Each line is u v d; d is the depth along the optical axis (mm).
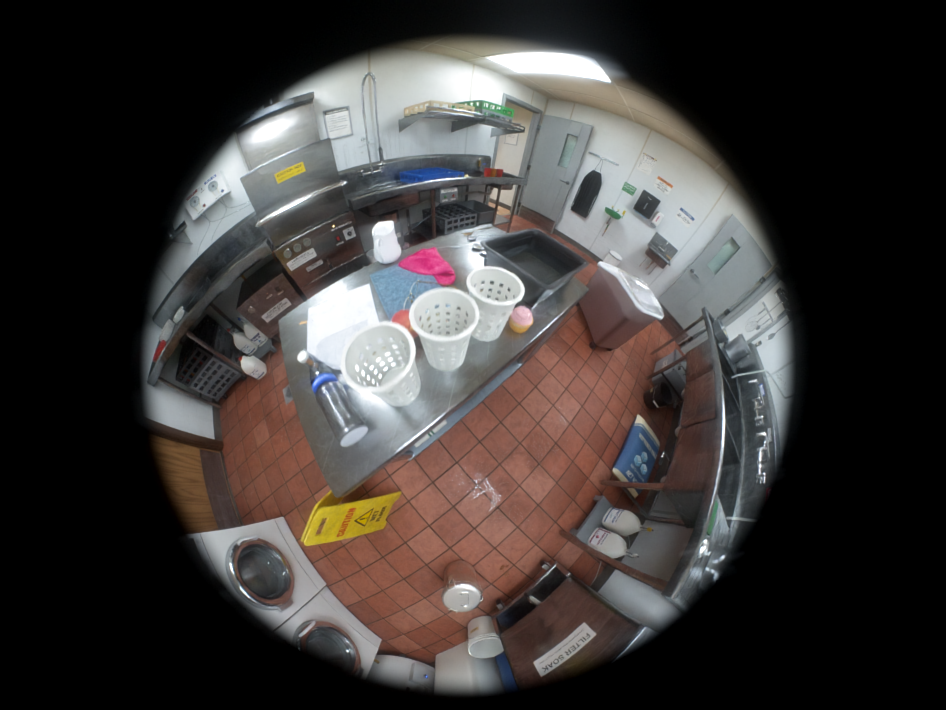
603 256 2388
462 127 1071
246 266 612
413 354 243
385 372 363
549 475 1088
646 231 1576
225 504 490
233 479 683
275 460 890
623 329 1223
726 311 1014
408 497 961
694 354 892
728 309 975
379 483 978
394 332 272
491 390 1071
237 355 1072
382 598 584
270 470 841
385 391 239
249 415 979
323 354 373
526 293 472
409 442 317
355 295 464
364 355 281
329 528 460
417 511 929
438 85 595
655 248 1560
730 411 530
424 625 506
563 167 1745
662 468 1046
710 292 1128
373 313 438
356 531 612
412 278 504
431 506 951
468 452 1130
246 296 818
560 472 1097
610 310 1287
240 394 1033
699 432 518
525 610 520
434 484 1019
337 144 731
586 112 857
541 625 327
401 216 1829
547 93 804
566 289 562
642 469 980
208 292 447
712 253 866
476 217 1881
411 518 901
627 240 1900
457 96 777
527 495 1020
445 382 374
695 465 429
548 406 1315
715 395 486
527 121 1486
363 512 652
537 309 496
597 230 2185
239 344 963
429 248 595
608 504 899
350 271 1359
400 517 894
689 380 839
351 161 954
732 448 350
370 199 959
